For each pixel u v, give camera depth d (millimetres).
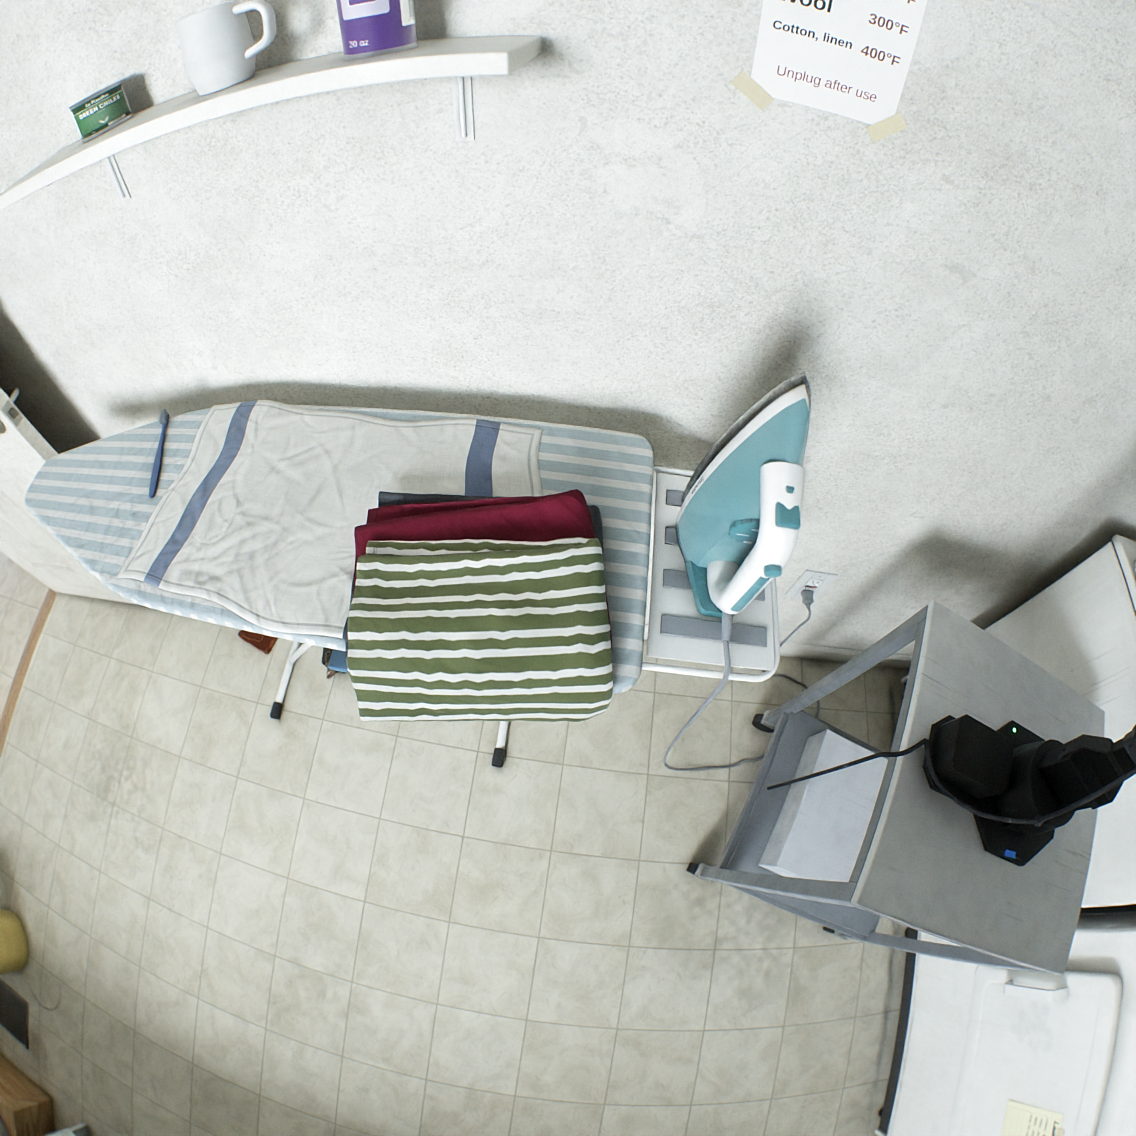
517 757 1333
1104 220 296
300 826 1209
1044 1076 410
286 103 371
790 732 1161
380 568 552
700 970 1077
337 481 645
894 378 604
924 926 472
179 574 573
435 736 1349
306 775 1275
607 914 1149
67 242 478
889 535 913
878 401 646
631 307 598
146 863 1097
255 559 588
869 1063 905
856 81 299
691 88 350
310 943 1064
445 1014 1007
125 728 1278
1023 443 626
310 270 578
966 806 510
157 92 321
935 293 475
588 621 527
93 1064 735
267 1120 785
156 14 234
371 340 686
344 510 624
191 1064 828
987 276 429
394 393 781
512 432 688
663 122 387
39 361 701
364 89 367
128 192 430
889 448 719
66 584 1377
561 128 407
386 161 446
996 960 536
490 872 1191
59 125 310
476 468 658
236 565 583
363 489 639
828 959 1072
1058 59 183
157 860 1108
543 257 550
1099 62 157
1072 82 194
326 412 703
